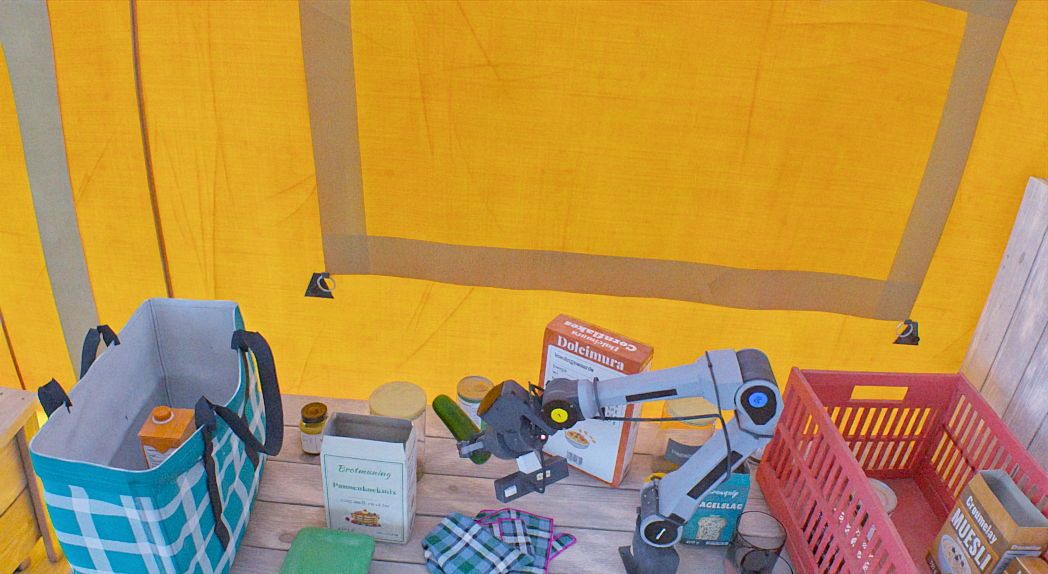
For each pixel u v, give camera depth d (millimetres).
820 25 1078
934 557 1081
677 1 1072
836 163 1189
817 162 1188
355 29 1107
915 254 1266
